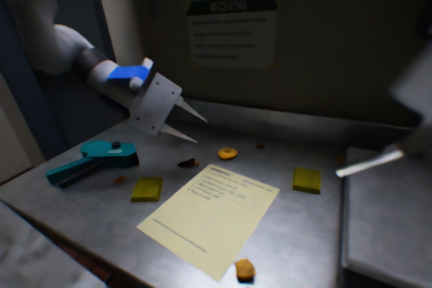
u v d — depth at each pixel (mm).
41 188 635
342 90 674
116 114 1503
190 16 772
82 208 561
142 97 501
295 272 402
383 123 644
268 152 731
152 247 458
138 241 472
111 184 634
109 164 693
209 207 541
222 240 463
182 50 849
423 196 424
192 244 458
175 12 791
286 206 533
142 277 408
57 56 424
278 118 766
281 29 670
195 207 543
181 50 851
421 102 106
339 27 606
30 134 1814
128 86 483
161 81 508
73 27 1305
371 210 402
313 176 594
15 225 476
